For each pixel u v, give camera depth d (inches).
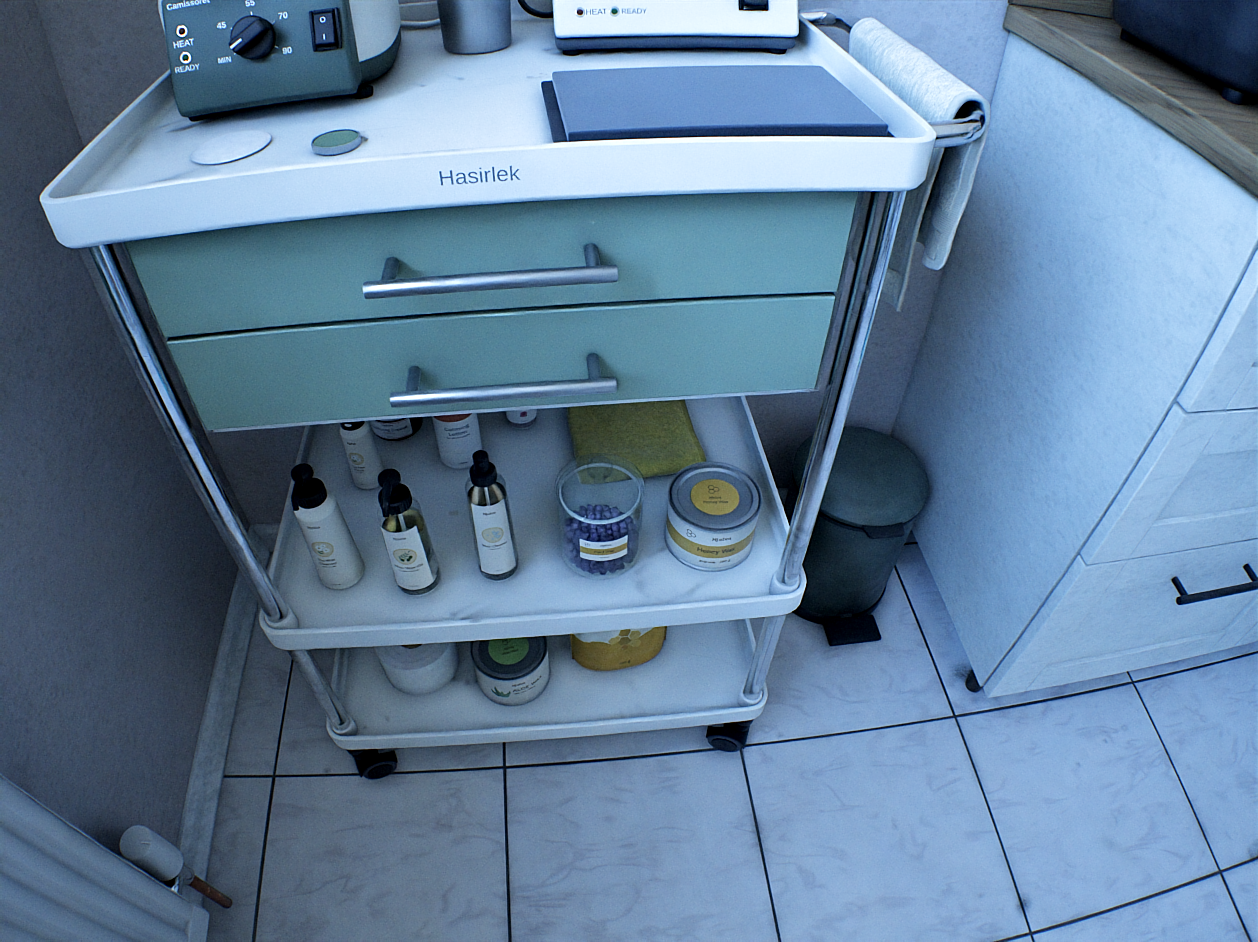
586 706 38.21
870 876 35.81
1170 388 24.30
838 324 42.65
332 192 16.66
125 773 31.52
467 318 20.58
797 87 19.78
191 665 39.81
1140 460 26.31
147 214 16.42
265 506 49.28
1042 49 28.21
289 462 46.64
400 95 21.67
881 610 47.40
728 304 20.96
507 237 18.96
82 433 31.18
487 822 38.44
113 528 33.28
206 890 32.48
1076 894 33.96
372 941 33.90
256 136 19.63
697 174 17.16
